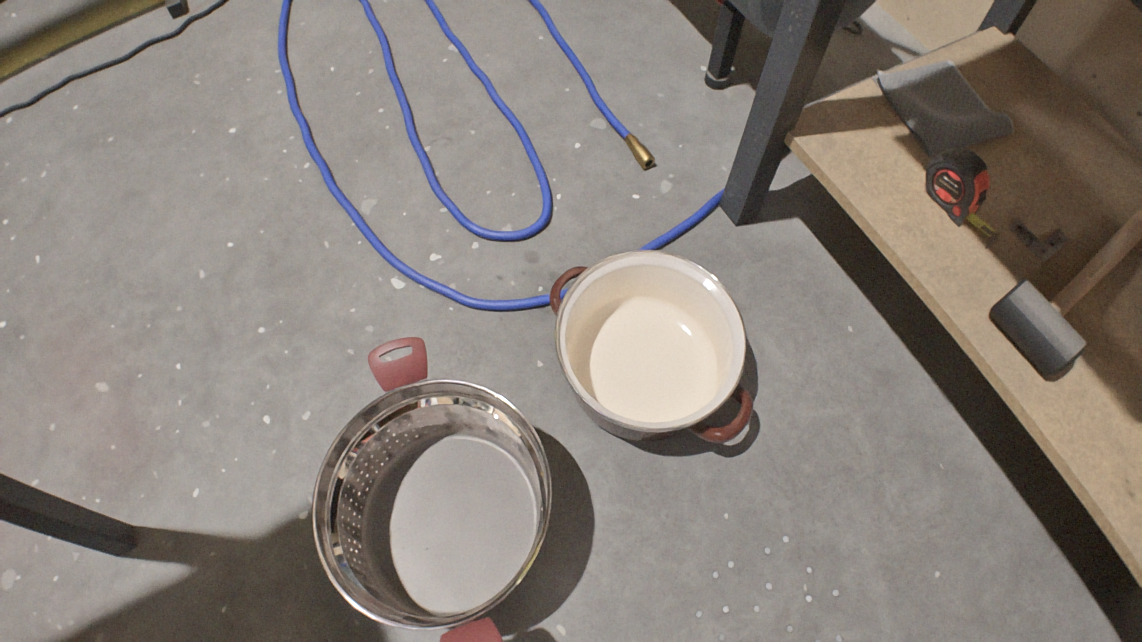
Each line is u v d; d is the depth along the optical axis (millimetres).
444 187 962
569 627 688
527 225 933
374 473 741
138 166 976
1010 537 737
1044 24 919
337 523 645
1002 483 768
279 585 698
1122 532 565
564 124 1026
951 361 846
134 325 844
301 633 676
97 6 1175
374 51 1100
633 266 798
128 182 960
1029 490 764
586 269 776
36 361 814
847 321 871
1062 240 721
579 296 774
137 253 899
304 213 935
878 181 757
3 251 898
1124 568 716
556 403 807
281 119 1023
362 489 721
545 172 980
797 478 769
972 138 777
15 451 754
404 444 763
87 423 777
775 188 975
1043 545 732
